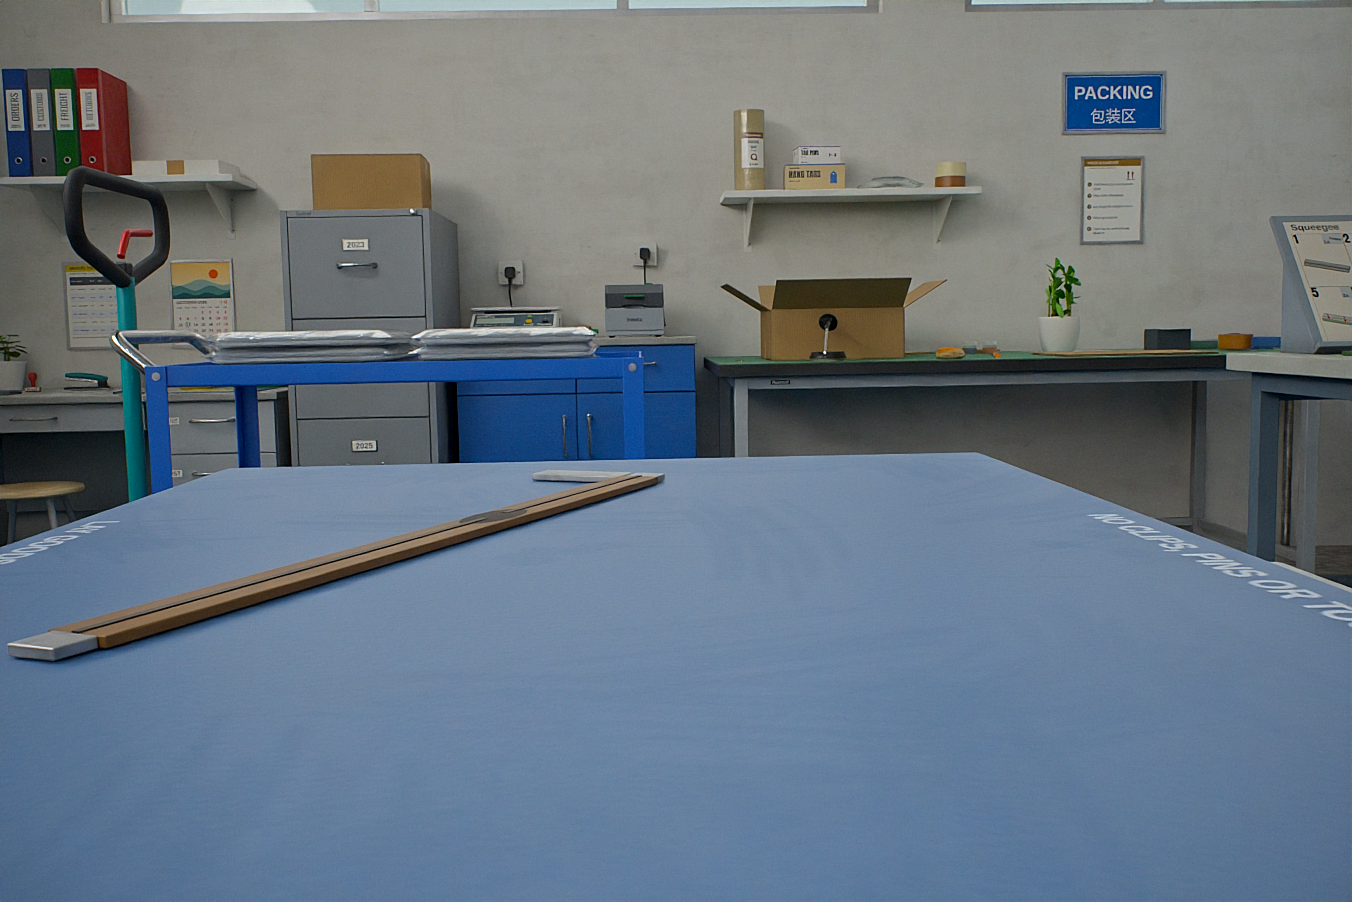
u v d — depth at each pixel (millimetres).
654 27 4589
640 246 4622
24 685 253
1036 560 363
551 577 352
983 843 168
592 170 4634
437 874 161
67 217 2015
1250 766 195
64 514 4709
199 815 183
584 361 2056
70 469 4623
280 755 208
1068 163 4677
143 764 205
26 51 4540
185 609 303
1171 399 4775
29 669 265
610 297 4310
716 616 301
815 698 234
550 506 466
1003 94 4646
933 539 401
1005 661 257
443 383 4224
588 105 4610
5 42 4535
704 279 4684
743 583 339
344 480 589
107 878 162
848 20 4605
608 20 4582
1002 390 4755
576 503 482
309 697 241
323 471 629
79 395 4060
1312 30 4652
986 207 4685
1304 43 4656
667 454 4279
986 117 4652
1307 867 159
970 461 620
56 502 4634
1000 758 200
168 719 229
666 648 272
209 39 4552
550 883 158
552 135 4618
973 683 242
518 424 4256
